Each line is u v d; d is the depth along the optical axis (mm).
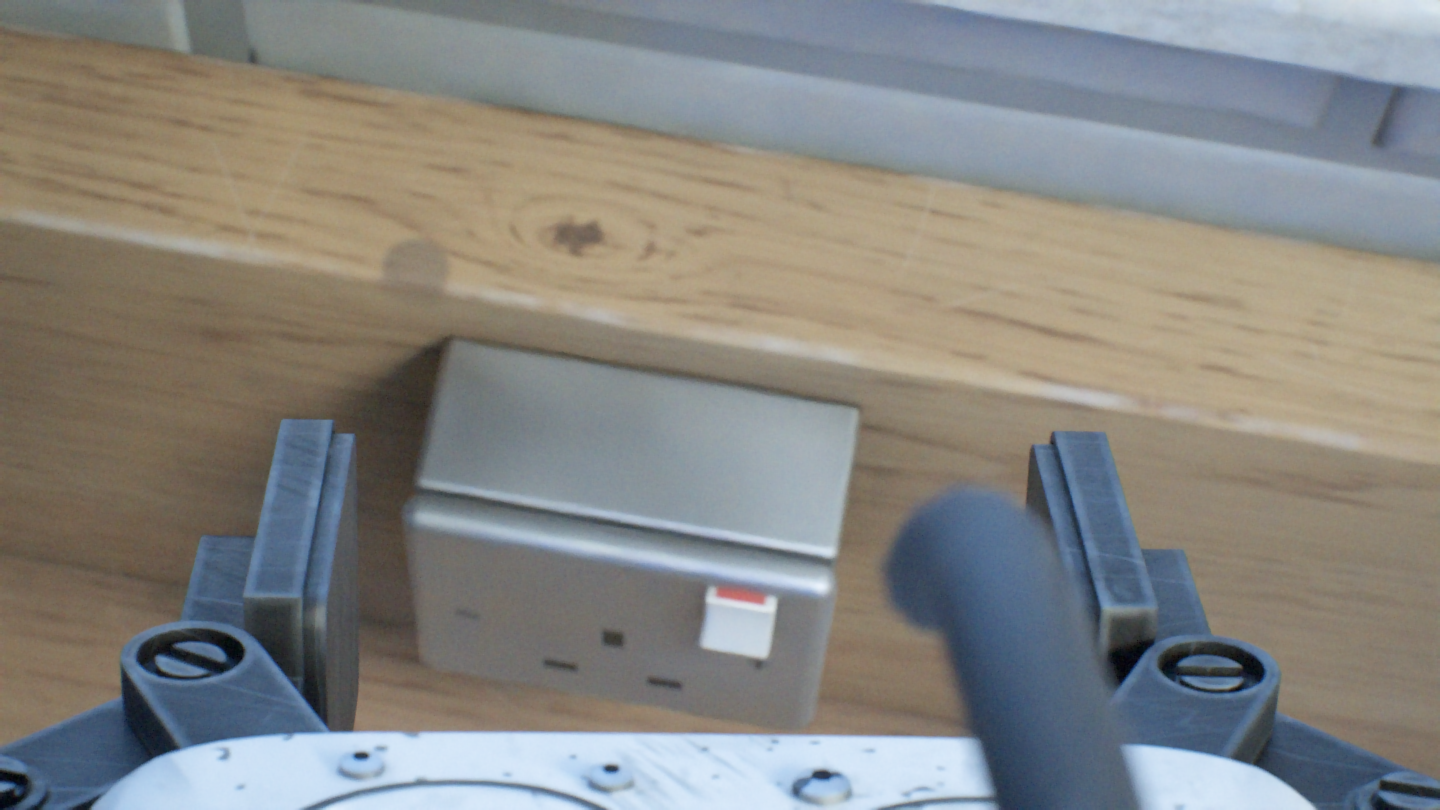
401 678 838
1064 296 664
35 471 788
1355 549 698
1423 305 666
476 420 669
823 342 658
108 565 838
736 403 672
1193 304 665
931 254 667
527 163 672
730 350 662
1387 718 784
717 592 658
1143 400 656
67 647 838
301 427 328
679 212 669
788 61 658
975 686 123
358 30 673
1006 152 673
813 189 672
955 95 659
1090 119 659
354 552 333
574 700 837
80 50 680
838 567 756
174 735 279
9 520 821
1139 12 530
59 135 671
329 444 326
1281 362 660
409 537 665
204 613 309
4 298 700
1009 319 662
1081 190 681
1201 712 287
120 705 294
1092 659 124
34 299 698
